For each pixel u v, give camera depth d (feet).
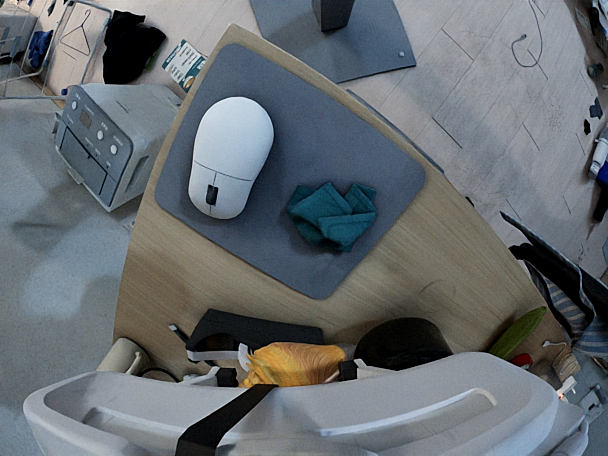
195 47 2.595
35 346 0.840
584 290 0.731
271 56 0.615
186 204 0.789
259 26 2.453
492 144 2.813
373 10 2.291
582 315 0.791
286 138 0.692
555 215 3.091
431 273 0.849
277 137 0.692
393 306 0.915
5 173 1.323
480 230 0.772
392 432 0.182
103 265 1.800
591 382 2.245
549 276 1.187
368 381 0.300
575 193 2.882
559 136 2.578
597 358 0.829
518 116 2.600
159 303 1.006
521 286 0.862
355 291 0.894
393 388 0.267
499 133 2.740
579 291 0.780
